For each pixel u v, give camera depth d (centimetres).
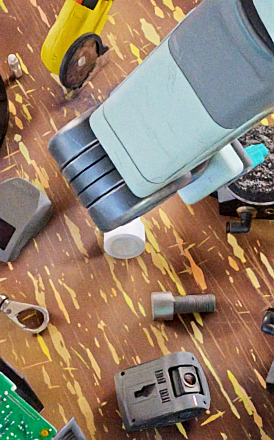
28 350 97.1
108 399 93.7
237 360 94.5
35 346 97.2
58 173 107.5
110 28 117.4
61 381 95.1
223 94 44.7
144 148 52.1
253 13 40.2
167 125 49.4
